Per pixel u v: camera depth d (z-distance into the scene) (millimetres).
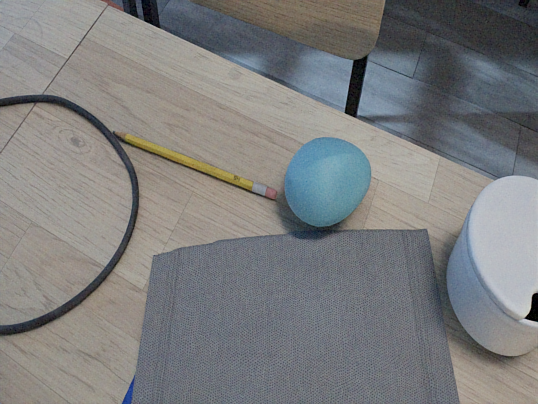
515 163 1343
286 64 1523
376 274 395
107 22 534
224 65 503
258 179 440
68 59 513
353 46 665
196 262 403
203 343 372
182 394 356
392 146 453
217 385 358
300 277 395
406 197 429
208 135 463
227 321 379
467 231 339
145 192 437
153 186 439
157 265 402
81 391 362
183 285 394
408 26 1582
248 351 369
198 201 431
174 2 1657
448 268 383
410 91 1462
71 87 493
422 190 431
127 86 492
